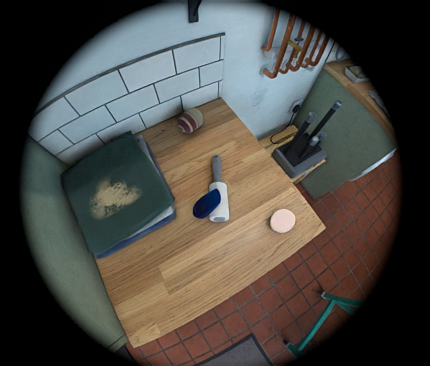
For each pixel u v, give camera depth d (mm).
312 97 982
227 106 640
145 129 599
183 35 396
